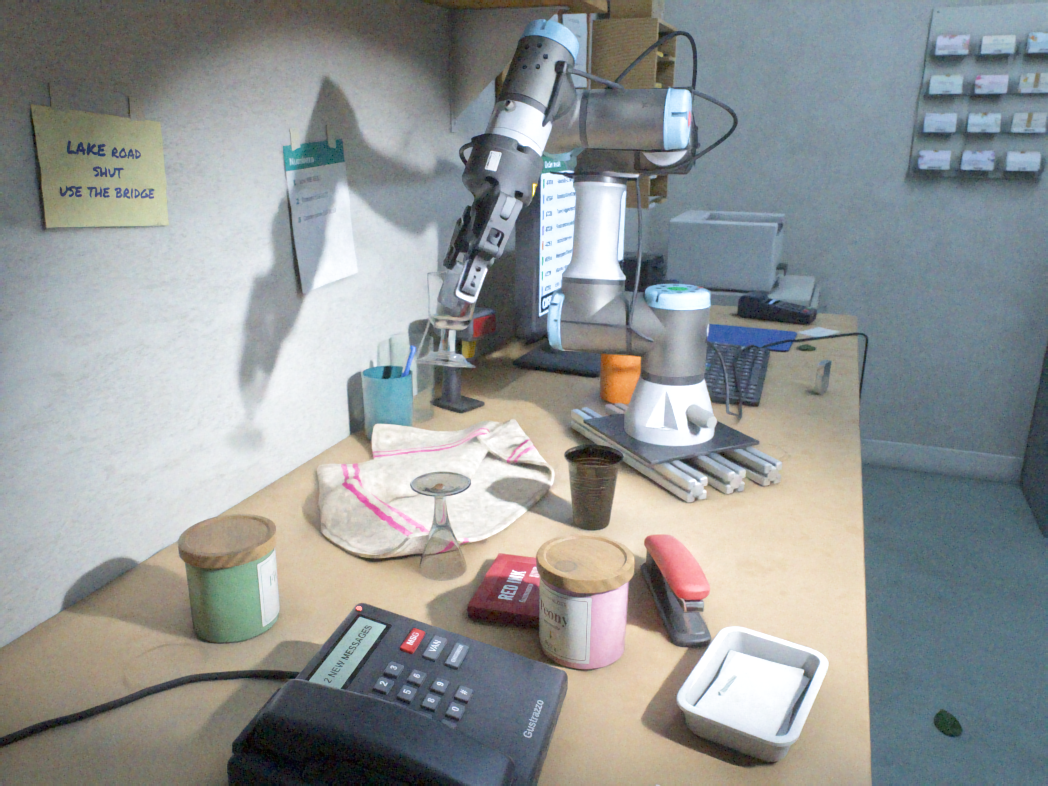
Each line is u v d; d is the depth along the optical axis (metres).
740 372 1.589
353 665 0.651
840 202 2.926
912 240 2.882
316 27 1.107
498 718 0.631
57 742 0.650
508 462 1.172
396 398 1.239
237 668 0.738
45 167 0.751
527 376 1.601
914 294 2.928
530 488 1.094
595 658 0.734
